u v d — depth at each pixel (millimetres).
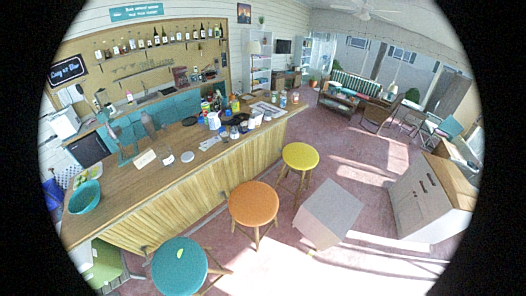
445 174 843
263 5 2649
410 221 1017
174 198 1013
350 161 2103
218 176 1307
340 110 3227
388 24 2542
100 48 1128
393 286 730
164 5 1454
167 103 1903
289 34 3758
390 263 907
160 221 972
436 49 1946
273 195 951
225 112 1251
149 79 1885
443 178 810
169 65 1882
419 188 1046
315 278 938
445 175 834
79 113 1224
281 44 3566
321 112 3419
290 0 3060
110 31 1116
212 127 1082
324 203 1004
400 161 2069
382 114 2440
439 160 1003
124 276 623
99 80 1300
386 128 2995
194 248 645
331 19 3568
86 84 1176
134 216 772
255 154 1617
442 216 670
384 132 2838
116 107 1630
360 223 1314
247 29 2531
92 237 387
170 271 524
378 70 3964
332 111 3508
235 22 2472
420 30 1842
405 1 1144
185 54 2131
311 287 879
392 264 894
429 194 887
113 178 664
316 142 2473
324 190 1098
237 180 1586
